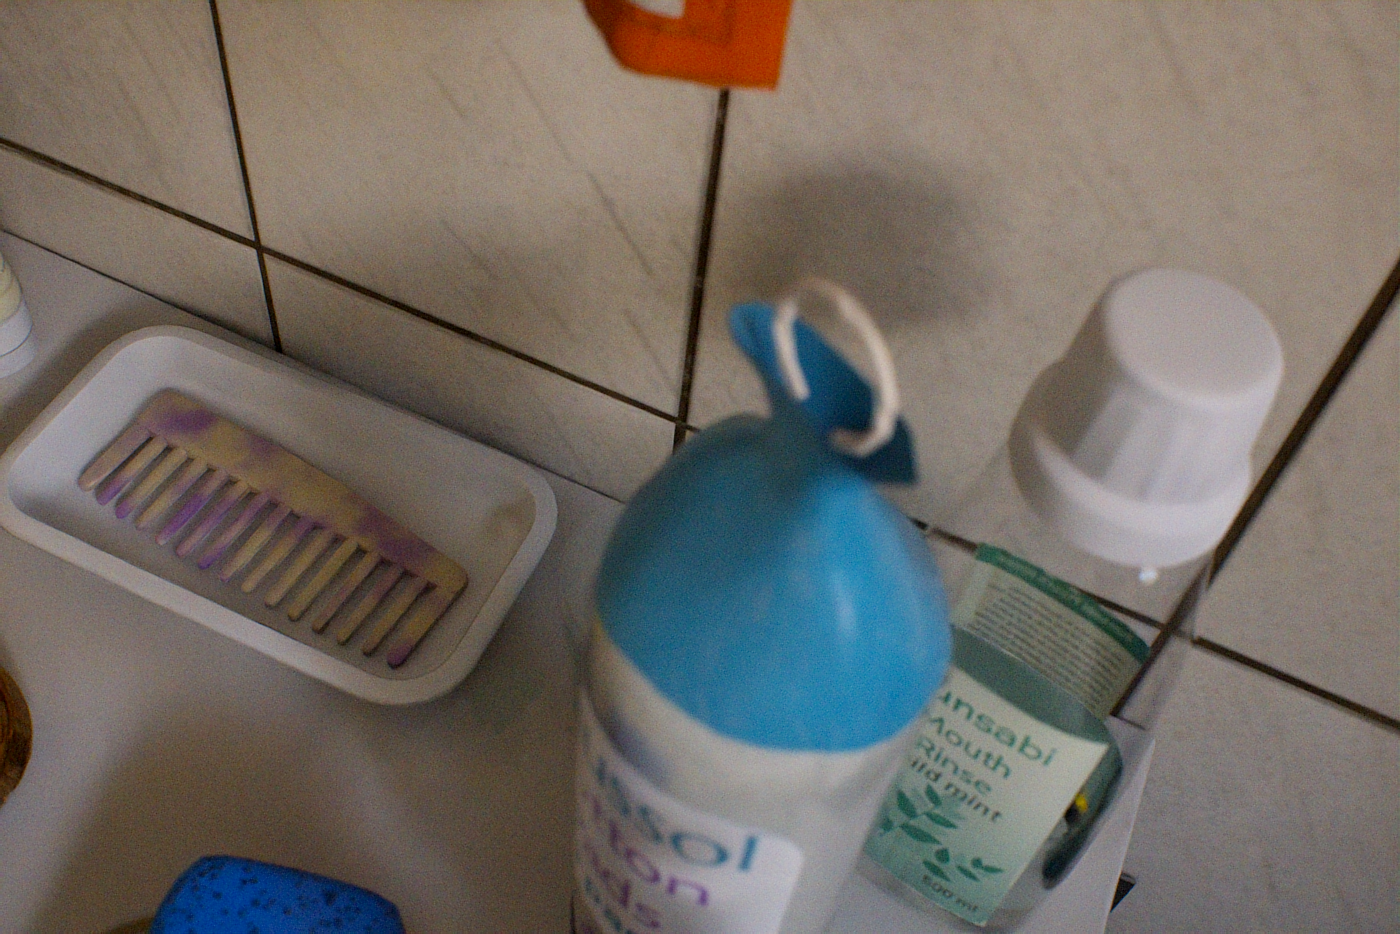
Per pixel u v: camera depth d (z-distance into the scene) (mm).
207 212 439
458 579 412
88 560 388
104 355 437
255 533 416
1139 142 282
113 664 390
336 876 359
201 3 371
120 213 460
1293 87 259
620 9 211
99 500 417
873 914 369
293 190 411
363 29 352
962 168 306
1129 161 286
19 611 397
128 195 453
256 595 406
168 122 414
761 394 387
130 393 445
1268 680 381
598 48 325
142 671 390
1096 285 313
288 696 391
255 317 469
